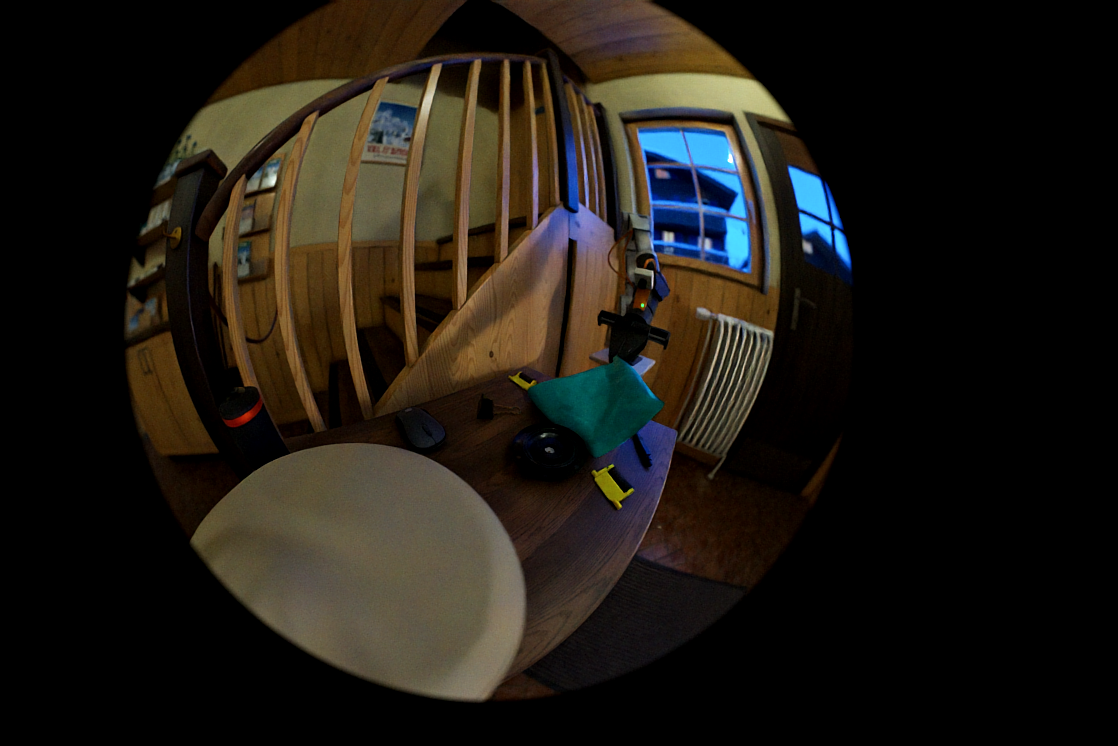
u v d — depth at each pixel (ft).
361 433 0.881
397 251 3.821
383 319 4.000
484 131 4.034
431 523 0.276
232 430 0.228
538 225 1.681
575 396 0.950
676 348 2.583
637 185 2.715
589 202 3.269
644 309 1.015
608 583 0.209
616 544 0.351
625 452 0.789
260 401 0.389
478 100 3.463
